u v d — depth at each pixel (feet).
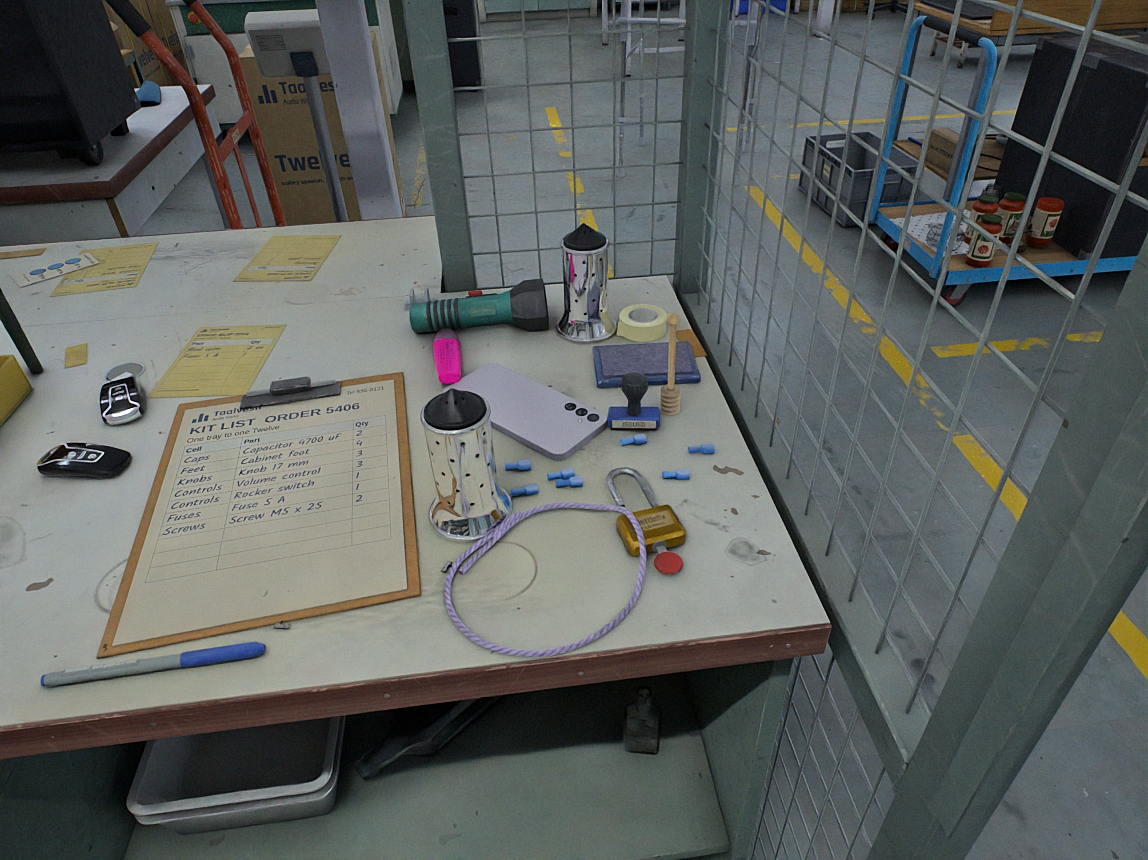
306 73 7.023
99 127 5.295
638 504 2.163
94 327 3.042
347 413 2.519
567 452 2.318
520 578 1.955
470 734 3.169
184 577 1.964
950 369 7.935
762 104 15.956
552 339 2.892
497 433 2.438
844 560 2.118
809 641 1.839
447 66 2.713
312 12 6.744
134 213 5.455
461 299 2.898
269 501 2.186
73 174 5.200
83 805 2.602
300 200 9.981
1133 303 0.931
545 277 9.817
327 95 9.286
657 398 2.572
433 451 1.930
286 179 9.795
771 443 2.512
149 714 1.678
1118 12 9.154
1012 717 1.190
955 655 5.178
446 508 2.041
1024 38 9.252
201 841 2.850
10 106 5.011
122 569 2.009
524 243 10.666
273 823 2.897
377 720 3.229
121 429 2.499
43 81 4.950
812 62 18.817
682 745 3.111
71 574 1.999
